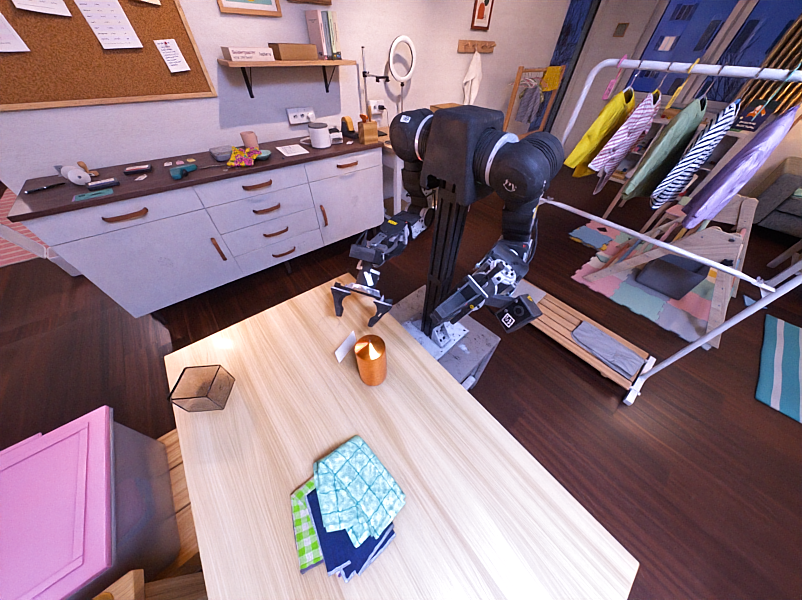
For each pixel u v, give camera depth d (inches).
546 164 16.62
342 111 75.67
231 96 58.60
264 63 52.33
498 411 50.83
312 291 33.80
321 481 18.08
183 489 28.53
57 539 18.51
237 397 23.66
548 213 111.74
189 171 51.49
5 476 21.00
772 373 58.18
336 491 17.87
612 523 39.28
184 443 20.88
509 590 15.75
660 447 47.02
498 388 54.24
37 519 19.23
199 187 50.36
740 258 71.61
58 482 20.84
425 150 22.36
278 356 26.81
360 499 17.27
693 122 34.02
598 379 56.36
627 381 53.02
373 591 15.56
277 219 63.94
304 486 18.56
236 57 50.09
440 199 24.63
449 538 17.33
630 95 39.88
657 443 47.49
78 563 17.60
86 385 52.11
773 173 103.66
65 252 43.70
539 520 18.12
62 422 47.08
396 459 20.52
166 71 50.29
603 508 40.54
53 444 22.66
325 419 22.52
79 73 44.32
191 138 58.34
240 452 20.55
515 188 18.05
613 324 67.75
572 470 44.08
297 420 22.39
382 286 75.62
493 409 51.09
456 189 22.69
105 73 45.99
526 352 60.80
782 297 77.27
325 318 30.62
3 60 39.46
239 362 26.19
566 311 66.80
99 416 24.50
